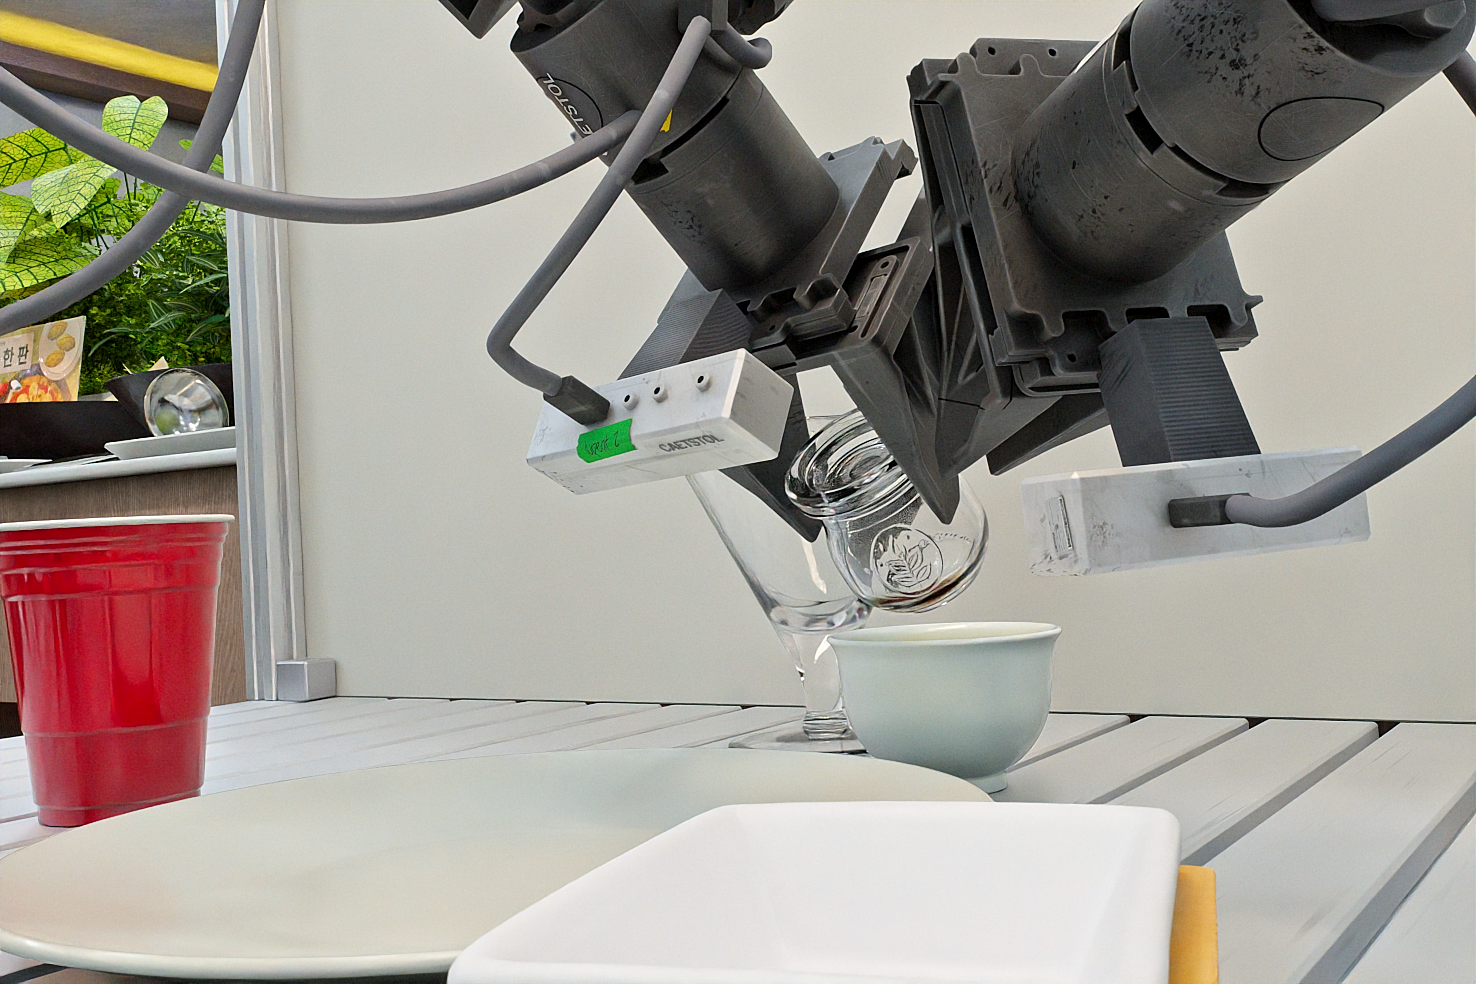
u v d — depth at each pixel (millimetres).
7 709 2009
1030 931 261
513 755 555
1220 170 357
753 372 441
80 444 1881
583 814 505
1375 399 684
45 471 1353
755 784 510
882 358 474
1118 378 400
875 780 483
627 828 485
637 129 428
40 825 596
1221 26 330
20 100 349
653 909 236
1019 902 264
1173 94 348
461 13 501
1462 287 664
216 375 1566
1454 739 624
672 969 179
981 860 269
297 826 490
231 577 1243
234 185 370
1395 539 679
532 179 429
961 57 416
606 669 921
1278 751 615
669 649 895
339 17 1044
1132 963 173
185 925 381
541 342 948
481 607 976
